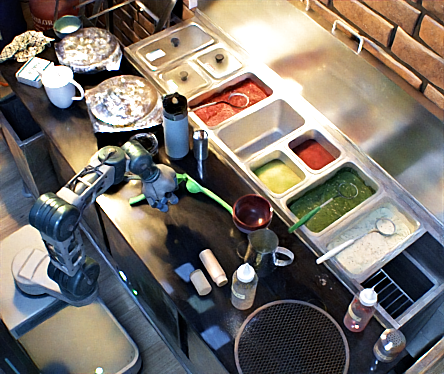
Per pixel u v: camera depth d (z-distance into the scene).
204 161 1.959
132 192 1.882
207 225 1.814
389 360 1.548
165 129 1.847
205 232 1.799
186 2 2.458
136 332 2.522
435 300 1.715
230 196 1.878
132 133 2.026
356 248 1.785
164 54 2.207
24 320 1.691
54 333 2.246
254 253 1.639
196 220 1.824
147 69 2.158
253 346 1.590
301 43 1.895
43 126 2.042
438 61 1.487
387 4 1.535
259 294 1.681
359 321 1.552
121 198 1.868
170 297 1.673
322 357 1.571
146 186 1.638
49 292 1.690
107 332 2.254
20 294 1.738
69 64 2.100
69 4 3.092
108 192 1.881
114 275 2.680
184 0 2.466
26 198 2.920
